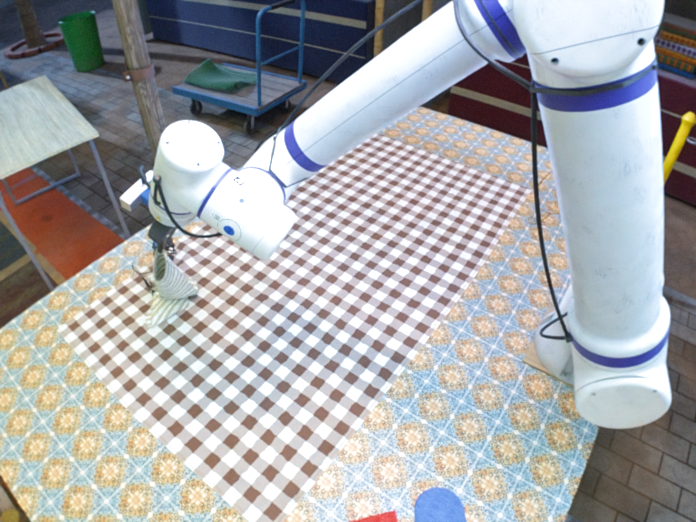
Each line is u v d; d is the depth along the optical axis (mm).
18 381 907
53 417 849
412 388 920
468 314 1063
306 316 1059
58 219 2577
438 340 1009
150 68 1319
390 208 1363
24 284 2172
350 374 945
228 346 995
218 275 1157
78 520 702
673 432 1574
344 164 1545
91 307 1072
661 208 478
